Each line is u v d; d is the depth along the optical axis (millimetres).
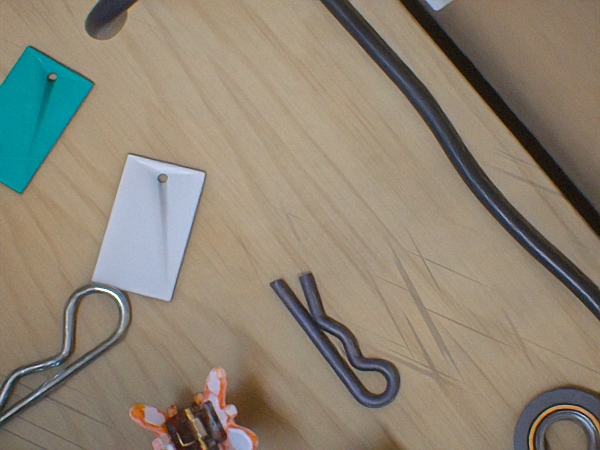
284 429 578
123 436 578
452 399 579
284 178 598
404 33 610
